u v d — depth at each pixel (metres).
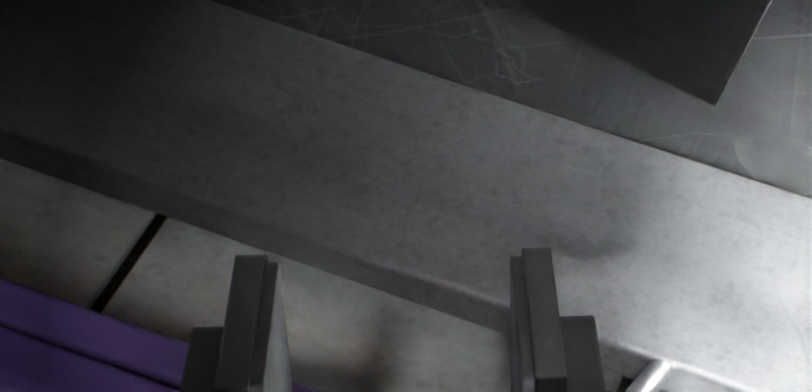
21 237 0.663
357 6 0.663
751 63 0.607
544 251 0.276
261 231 0.631
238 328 0.255
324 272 0.661
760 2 0.503
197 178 0.637
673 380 0.608
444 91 0.671
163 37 0.678
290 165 0.644
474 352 0.643
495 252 0.625
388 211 0.633
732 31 0.517
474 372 0.638
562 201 0.642
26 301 0.384
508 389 0.634
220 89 0.664
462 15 0.644
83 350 0.379
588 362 0.264
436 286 0.617
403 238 0.626
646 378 0.574
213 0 0.694
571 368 0.262
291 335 0.642
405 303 0.655
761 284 0.624
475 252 0.624
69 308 0.384
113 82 0.662
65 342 0.379
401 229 0.629
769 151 0.640
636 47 0.537
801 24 0.584
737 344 0.607
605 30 0.537
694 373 0.600
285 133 0.653
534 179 0.647
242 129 0.653
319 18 0.677
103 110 0.654
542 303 0.263
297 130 0.654
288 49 0.679
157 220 0.674
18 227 0.666
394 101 0.666
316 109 0.661
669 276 0.623
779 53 0.598
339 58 0.678
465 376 0.636
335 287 0.657
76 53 0.670
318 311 0.650
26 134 0.644
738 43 0.520
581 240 0.631
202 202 0.632
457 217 0.634
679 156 0.660
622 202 0.643
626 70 0.634
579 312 0.611
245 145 0.648
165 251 0.662
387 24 0.665
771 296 0.621
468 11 0.641
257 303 0.261
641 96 0.642
